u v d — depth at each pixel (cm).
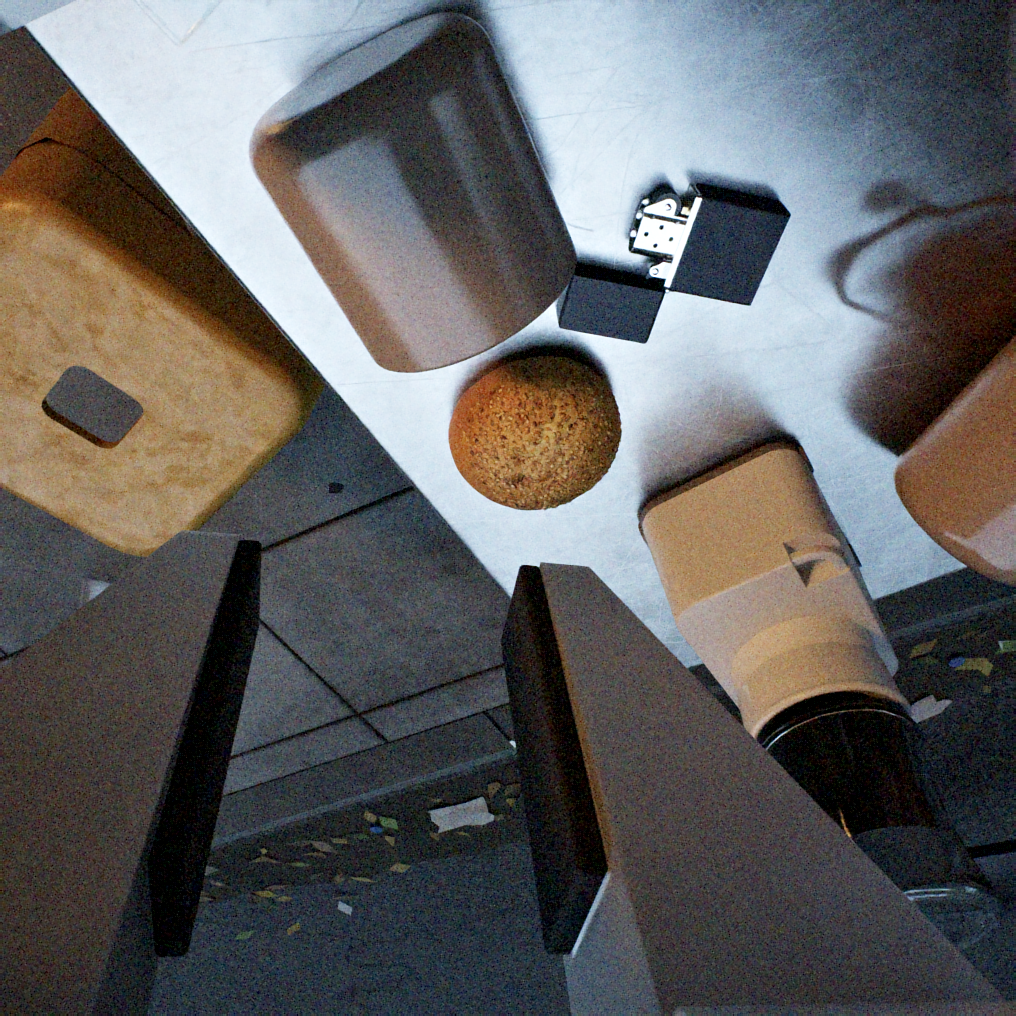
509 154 22.9
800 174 29.5
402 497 110.2
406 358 25.6
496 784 179.9
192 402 60.9
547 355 34.1
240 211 29.8
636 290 30.9
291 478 107.4
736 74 27.3
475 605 124.8
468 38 21.6
